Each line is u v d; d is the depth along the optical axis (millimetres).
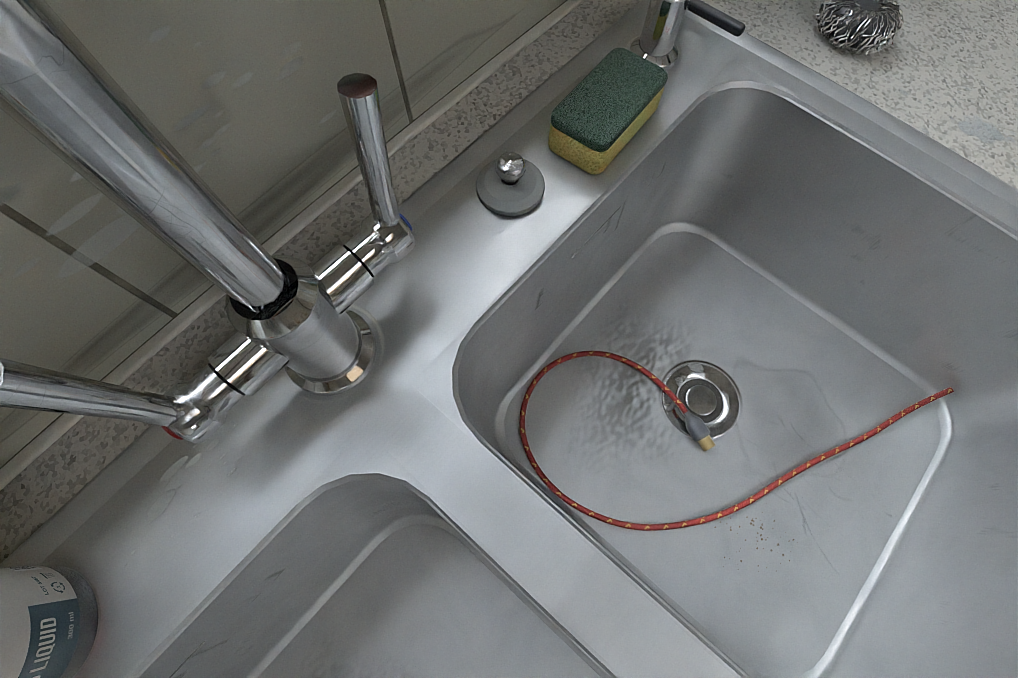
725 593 378
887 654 323
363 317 286
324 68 253
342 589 379
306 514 260
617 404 433
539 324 382
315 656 363
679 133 358
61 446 261
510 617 373
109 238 221
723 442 420
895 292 398
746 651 363
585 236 336
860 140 338
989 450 374
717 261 484
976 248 331
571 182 321
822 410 430
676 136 357
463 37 318
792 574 382
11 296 202
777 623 370
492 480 253
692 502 403
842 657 353
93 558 239
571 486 408
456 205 314
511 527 245
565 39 373
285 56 231
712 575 383
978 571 310
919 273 373
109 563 238
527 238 305
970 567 317
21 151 173
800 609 373
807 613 372
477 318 286
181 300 277
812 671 357
